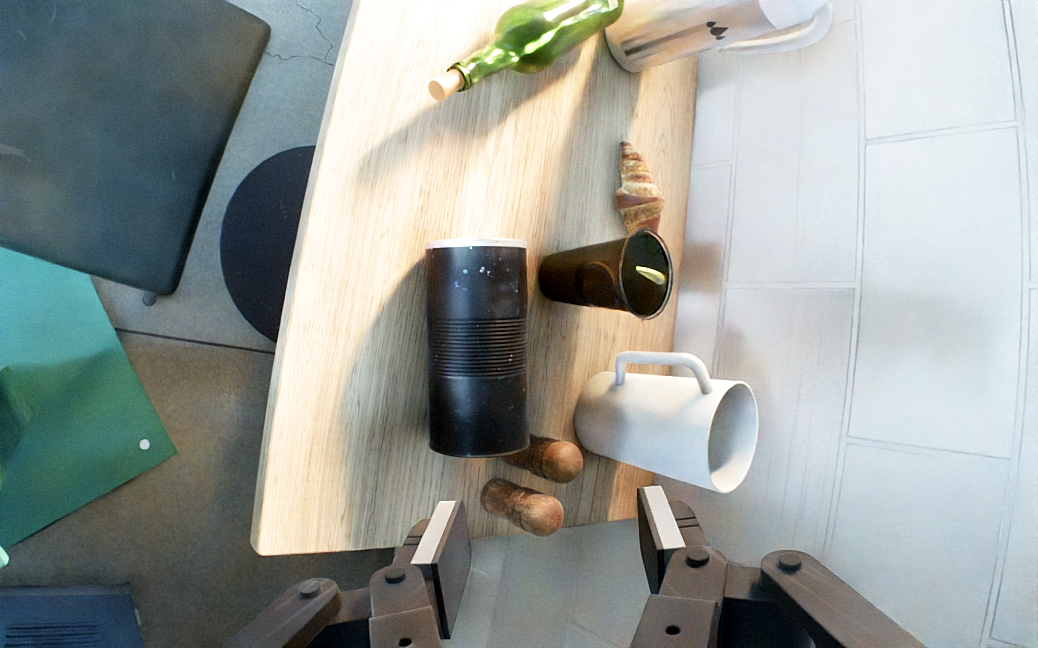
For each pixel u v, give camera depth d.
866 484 0.626
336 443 0.506
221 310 1.096
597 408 0.689
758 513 0.725
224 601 1.089
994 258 0.556
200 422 1.068
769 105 0.817
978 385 0.550
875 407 0.636
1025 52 0.544
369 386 0.529
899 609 0.562
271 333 1.160
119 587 0.936
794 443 0.707
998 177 0.561
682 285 0.889
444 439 0.515
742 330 0.797
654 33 0.693
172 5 0.605
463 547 0.153
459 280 0.500
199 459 1.065
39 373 0.858
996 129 0.567
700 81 0.925
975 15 0.593
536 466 0.587
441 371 0.514
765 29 0.619
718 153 0.876
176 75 0.616
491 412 0.506
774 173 0.796
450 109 0.582
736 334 0.803
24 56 0.501
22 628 0.681
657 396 0.635
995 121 0.568
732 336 0.807
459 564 0.146
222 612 1.085
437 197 0.575
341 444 0.510
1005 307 0.540
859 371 0.660
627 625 0.840
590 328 0.737
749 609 0.102
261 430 1.154
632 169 0.746
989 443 0.530
